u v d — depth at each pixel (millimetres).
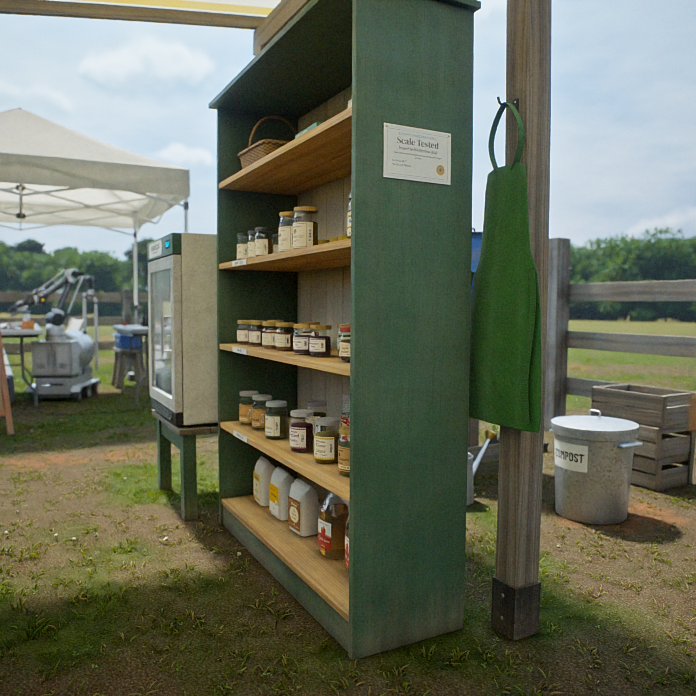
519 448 1778
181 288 2765
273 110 2702
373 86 1624
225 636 1829
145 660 1692
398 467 1735
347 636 1748
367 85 1615
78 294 9111
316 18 1819
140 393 6917
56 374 6201
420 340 1742
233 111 2684
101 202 7666
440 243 1753
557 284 4817
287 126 2803
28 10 3034
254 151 2472
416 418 1752
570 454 2824
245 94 2493
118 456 4020
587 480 2786
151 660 1693
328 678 1622
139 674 1624
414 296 1724
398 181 1677
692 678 1601
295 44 2006
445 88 1729
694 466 3819
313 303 2726
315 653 1743
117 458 3967
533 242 1748
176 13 3371
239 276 2745
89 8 3165
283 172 2345
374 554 1717
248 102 2594
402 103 1667
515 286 1702
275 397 2860
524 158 1727
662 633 1837
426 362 1756
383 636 1749
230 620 1925
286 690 1568
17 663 1655
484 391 1825
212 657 1715
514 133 1757
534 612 1838
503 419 1751
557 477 2926
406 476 1749
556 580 2199
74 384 6321
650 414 3309
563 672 1644
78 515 2867
